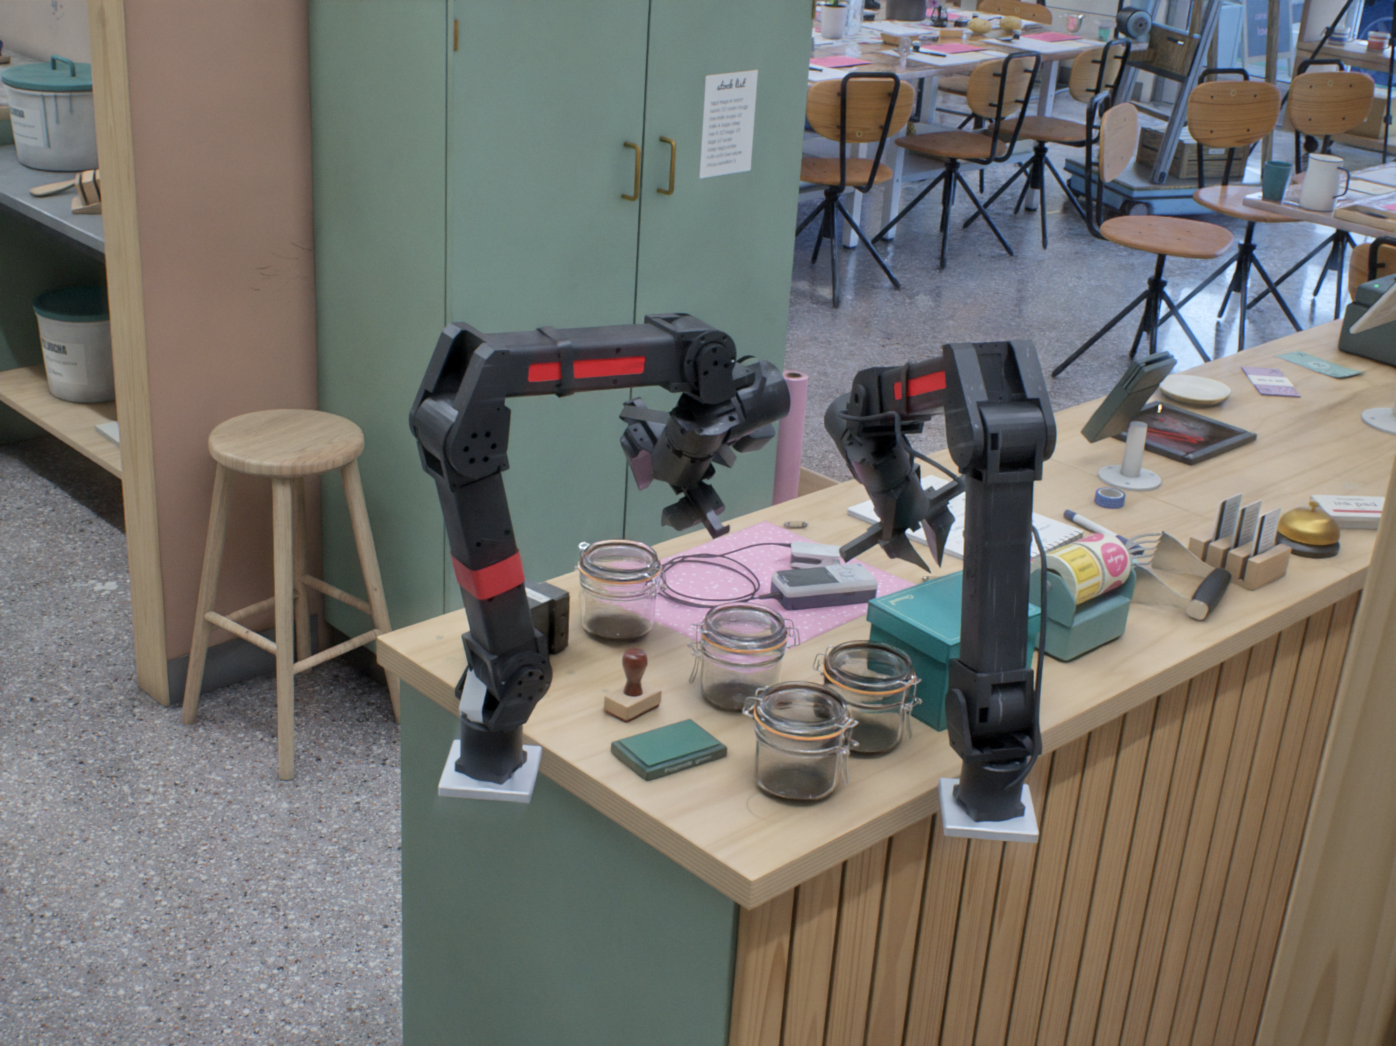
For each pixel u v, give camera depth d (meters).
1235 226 7.873
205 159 3.327
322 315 3.588
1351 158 9.340
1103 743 2.086
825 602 2.183
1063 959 2.208
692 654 1.928
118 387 3.466
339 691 3.772
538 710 1.926
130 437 3.481
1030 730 1.754
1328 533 2.397
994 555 1.695
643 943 1.837
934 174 7.363
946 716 1.760
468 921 2.083
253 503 3.660
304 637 3.778
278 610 3.368
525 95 3.214
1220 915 2.498
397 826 3.333
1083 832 2.128
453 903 2.098
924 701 1.938
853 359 5.932
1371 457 2.763
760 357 3.881
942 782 1.816
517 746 1.771
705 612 2.158
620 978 1.883
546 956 1.978
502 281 3.323
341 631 3.840
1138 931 2.328
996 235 7.169
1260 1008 2.728
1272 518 2.309
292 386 3.628
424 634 2.068
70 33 4.938
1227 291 6.421
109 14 3.133
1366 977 0.637
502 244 3.294
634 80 3.375
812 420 5.392
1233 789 2.383
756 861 1.694
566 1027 1.983
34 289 4.789
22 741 3.526
